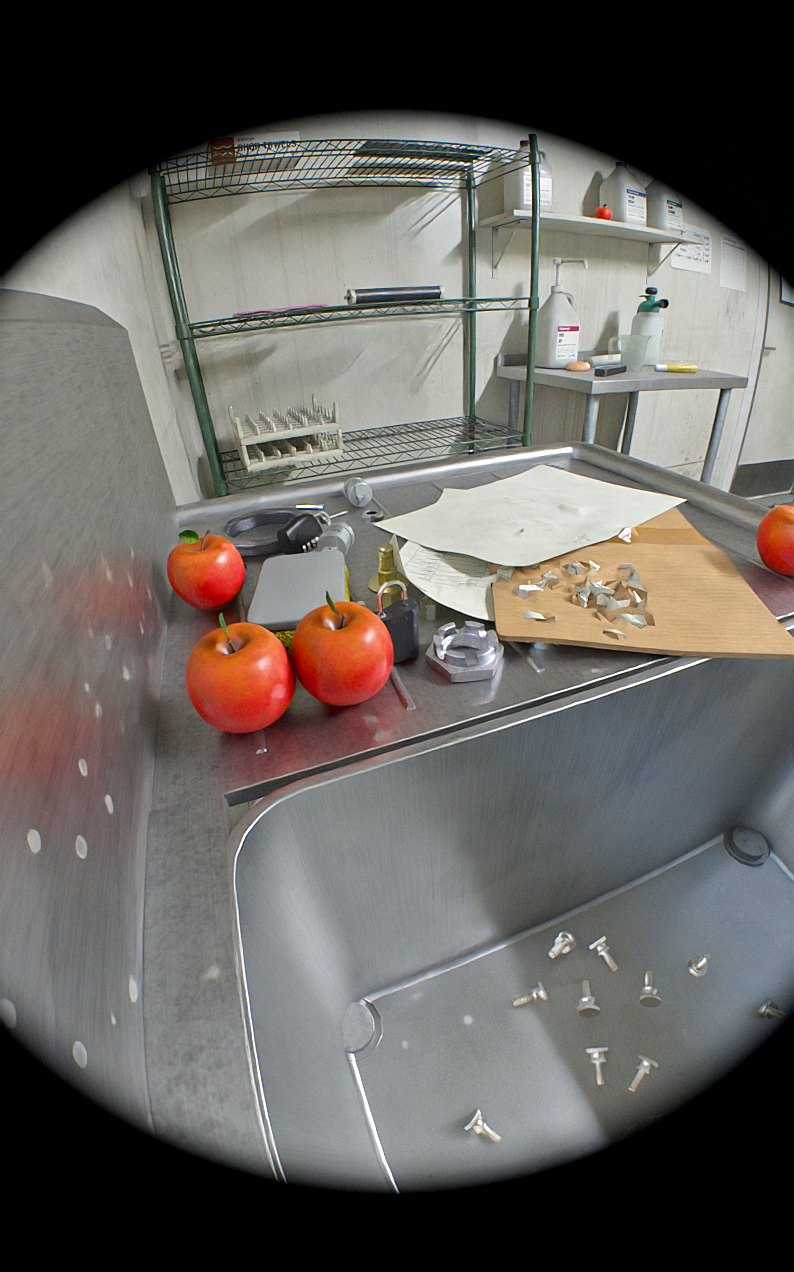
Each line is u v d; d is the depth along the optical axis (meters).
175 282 1.037
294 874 0.263
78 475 0.238
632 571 0.381
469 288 1.618
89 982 0.128
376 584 0.376
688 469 2.460
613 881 0.464
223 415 1.632
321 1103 0.209
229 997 0.158
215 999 0.157
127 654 0.259
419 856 0.306
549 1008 0.396
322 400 1.713
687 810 0.428
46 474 0.195
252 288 1.437
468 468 0.643
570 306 1.588
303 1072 0.199
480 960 0.437
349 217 1.399
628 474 0.597
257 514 0.528
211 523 0.563
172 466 0.971
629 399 2.039
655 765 0.349
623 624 0.316
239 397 1.616
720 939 0.423
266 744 0.264
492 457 0.651
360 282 1.527
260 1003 0.172
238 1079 0.136
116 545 0.284
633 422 2.087
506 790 0.296
